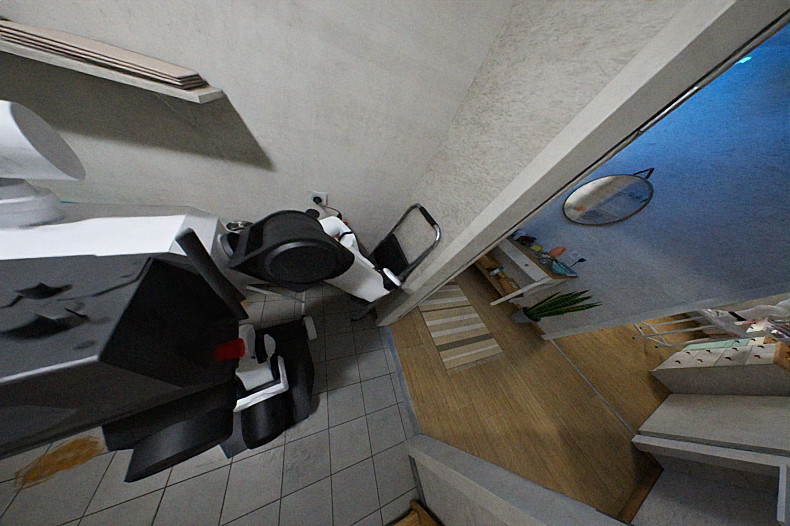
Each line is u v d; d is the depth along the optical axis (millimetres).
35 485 672
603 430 1443
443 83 623
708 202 1173
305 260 230
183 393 218
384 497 886
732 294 1097
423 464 873
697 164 1207
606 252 1578
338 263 264
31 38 317
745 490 1059
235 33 449
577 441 1328
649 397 1825
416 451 932
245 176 738
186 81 426
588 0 369
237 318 242
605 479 1206
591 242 1663
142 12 401
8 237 149
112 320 117
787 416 1271
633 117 347
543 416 1387
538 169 435
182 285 198
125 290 135
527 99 473
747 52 311
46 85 453
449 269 797
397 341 1485
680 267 1261
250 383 822
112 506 685
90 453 749
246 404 777
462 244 653
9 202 148
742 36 270
